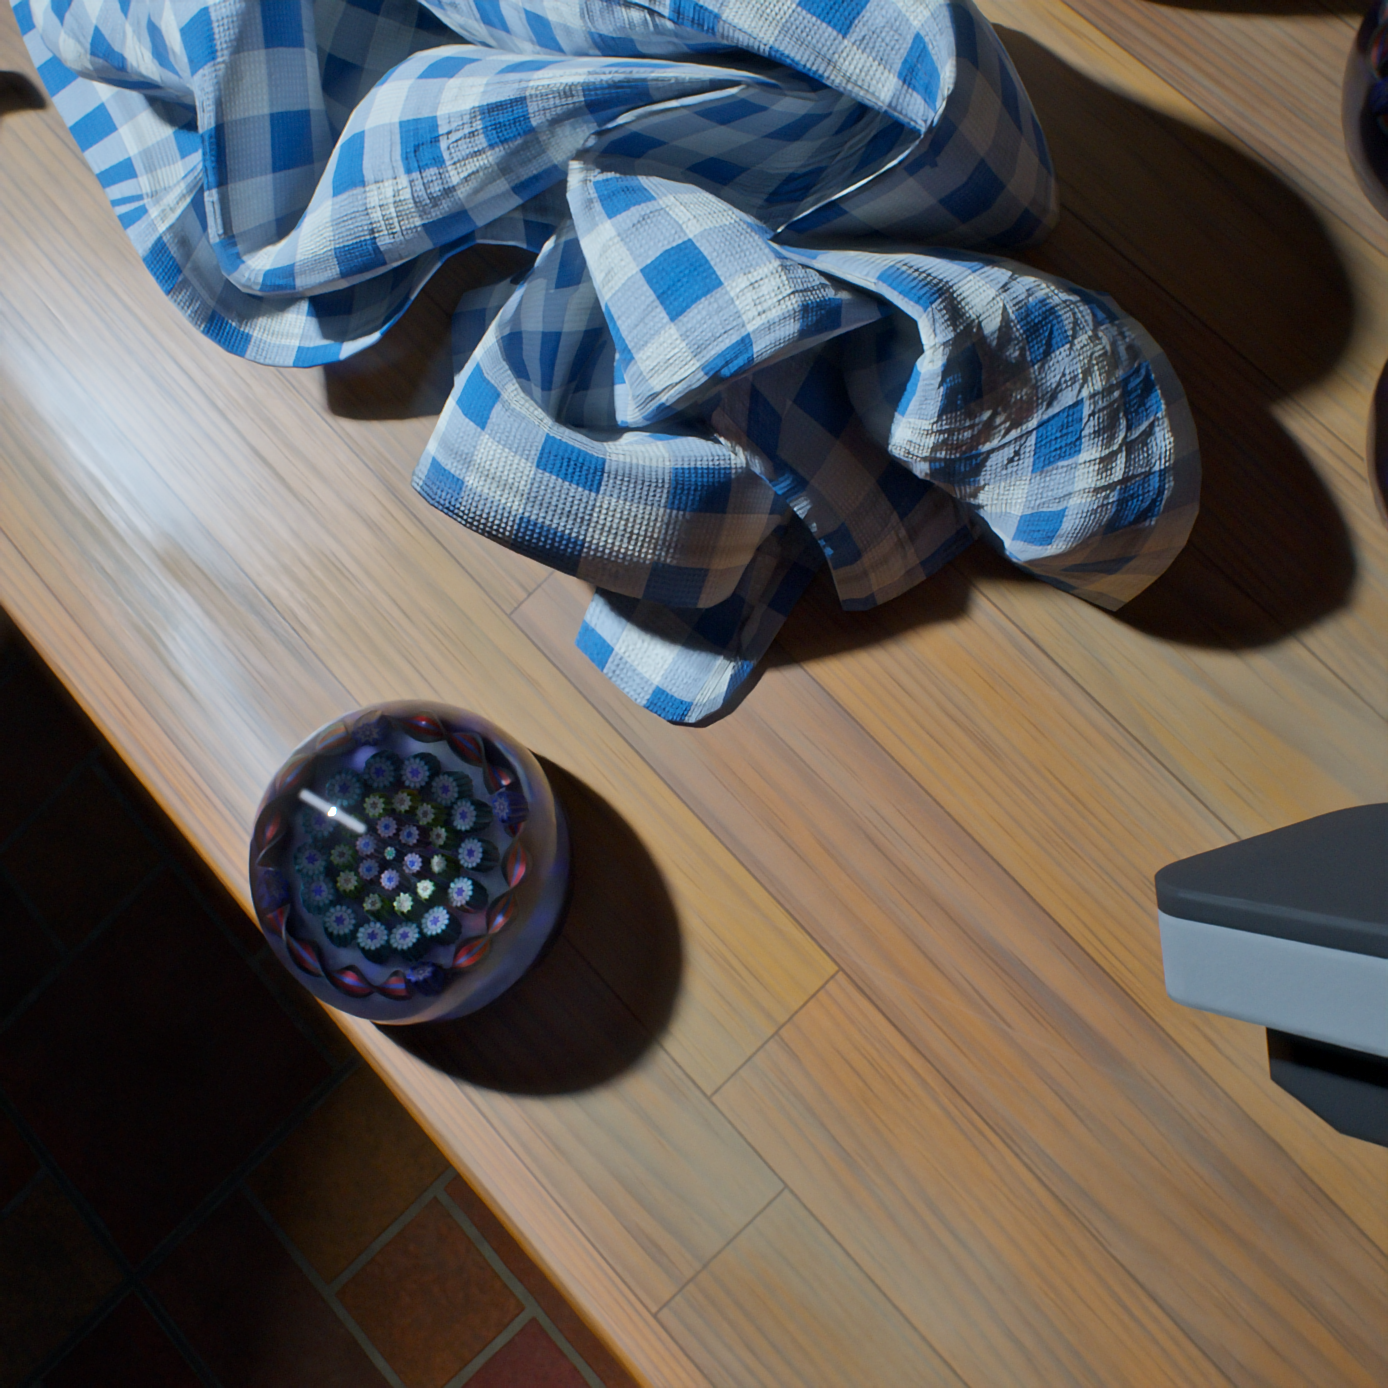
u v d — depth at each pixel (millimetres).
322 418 493
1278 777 420
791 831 441
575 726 459
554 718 460
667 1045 436
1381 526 427
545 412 415
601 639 460
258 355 475
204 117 449
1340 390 436
